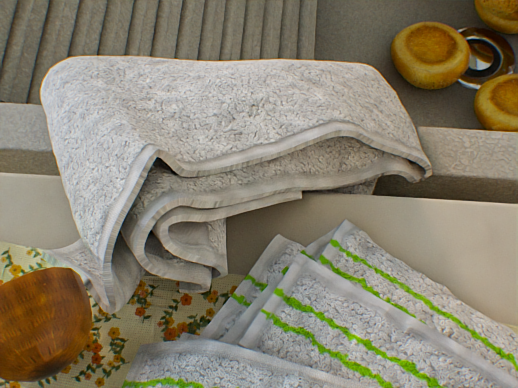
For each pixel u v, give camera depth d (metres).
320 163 0.464
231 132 0.444
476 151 0.509
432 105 0.887
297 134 0.448
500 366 0.404
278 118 0.455
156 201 0.400
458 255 0.447
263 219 0.458
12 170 0.538
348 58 0.915
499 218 0.456
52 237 0.455
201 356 0.396
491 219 0.455
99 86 0.474
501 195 0.518
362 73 0.521
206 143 0.437
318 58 0.916
